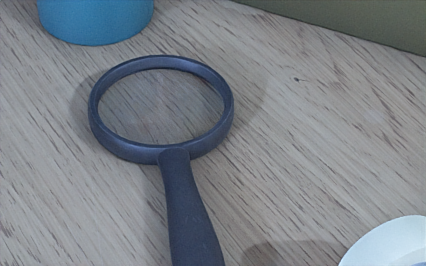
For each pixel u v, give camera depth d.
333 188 0.509
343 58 0.591
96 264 0.468
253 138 0.536
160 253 0.474
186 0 0.632
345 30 0.606
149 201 0.499
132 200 0.499
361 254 0.417
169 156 0.504
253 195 0.504
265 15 0.622
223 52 0.592
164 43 0.598
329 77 0.577
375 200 0.504
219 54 0.591
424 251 0.412
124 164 0.519
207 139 0.516
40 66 0.578
